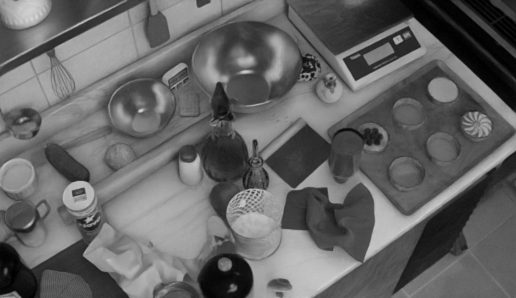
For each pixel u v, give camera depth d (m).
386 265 1.781
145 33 1.602
